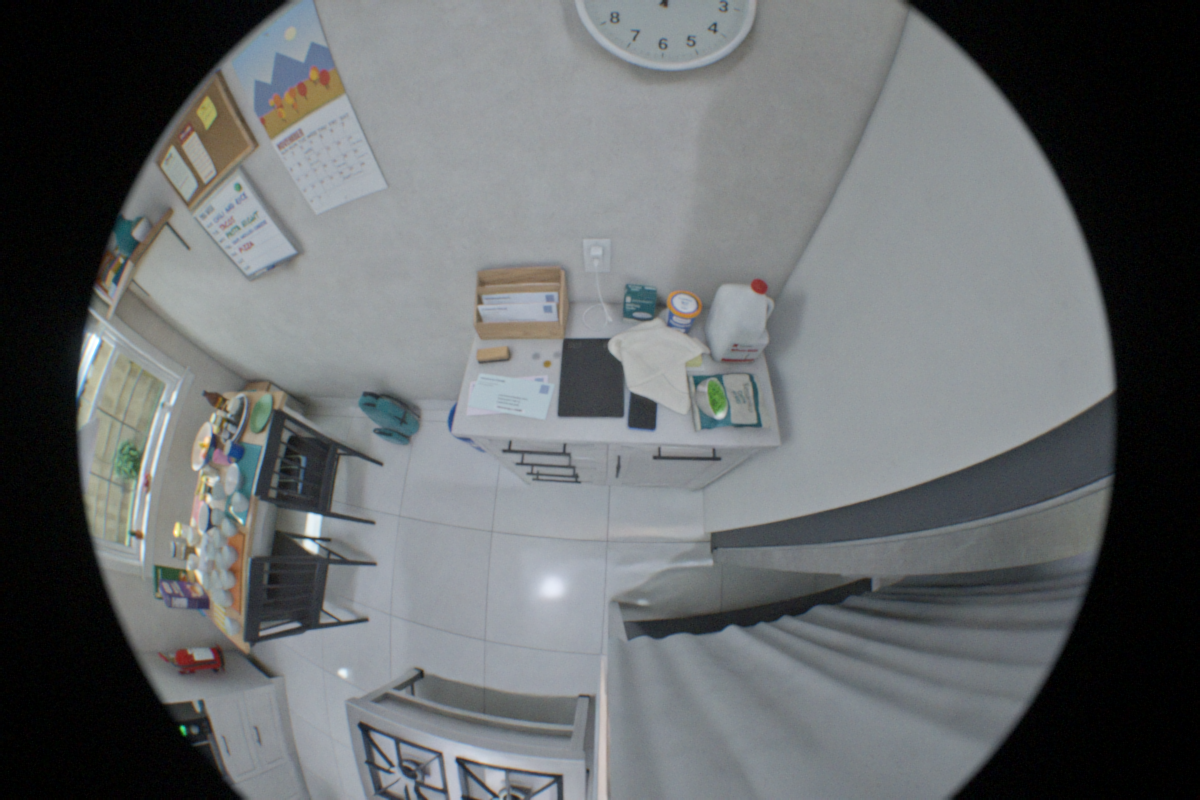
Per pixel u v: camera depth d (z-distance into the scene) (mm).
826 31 162
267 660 1068
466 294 920
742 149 452
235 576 697
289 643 1168
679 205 612
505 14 219
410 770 598
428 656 1264
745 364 860
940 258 257
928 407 324
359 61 225
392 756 660
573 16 234
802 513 690
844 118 311
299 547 1052
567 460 1098
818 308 635
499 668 1261
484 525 1560
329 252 674
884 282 400
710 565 1457
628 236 713
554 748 736
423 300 934
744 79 311
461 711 905
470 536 1537
